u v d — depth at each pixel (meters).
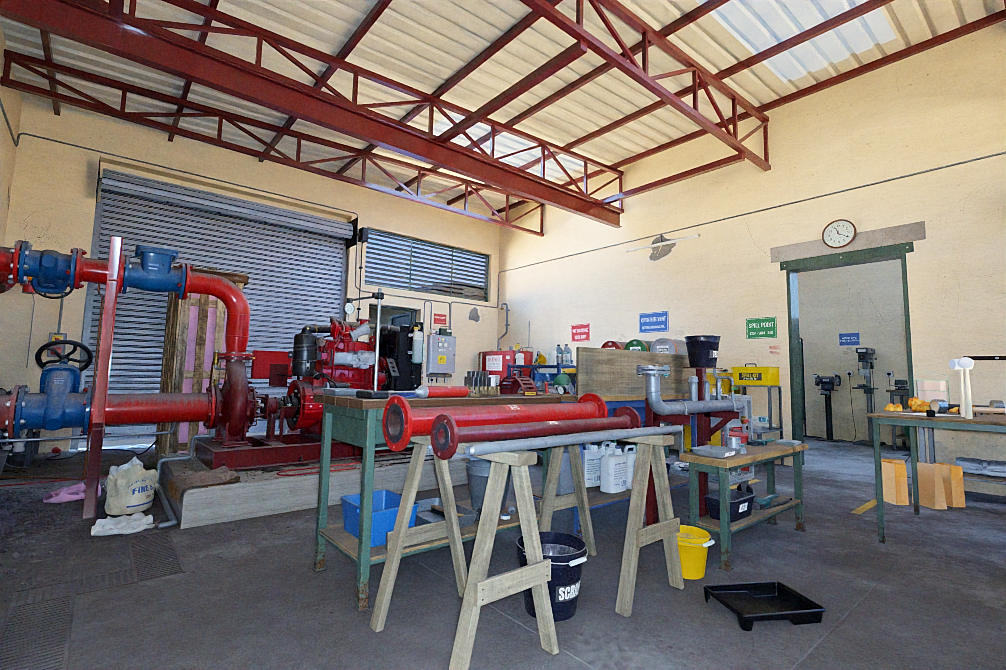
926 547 2.869
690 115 4.780
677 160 6.985
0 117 4.604
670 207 7.013
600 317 7.842
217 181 6.730
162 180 6.470
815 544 2.883
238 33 4.157
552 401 2.721
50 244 5.579
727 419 3.292
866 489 4.397
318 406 4.029
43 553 2.505
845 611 2.047
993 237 4.421
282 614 1.926
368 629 1.827
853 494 4.190
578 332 8.175
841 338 8.195
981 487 4.355
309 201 7.541
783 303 5.745
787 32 4.579
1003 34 4.475
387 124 4.896
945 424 2.751
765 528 3.175
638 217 7.426
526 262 9.335
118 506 3.176
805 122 5.714
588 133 6.587
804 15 4.354
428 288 9.804
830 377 8.031
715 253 6.438
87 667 1.561
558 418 2.434
